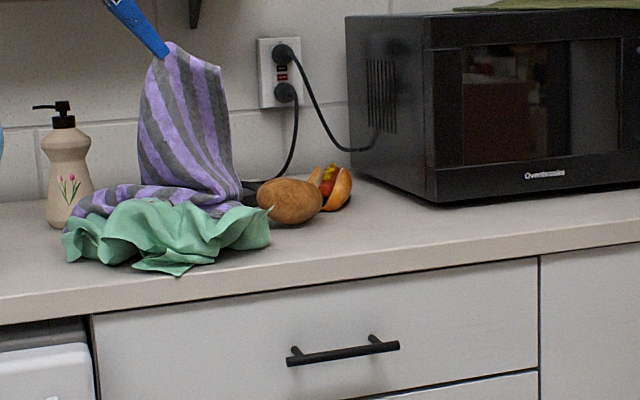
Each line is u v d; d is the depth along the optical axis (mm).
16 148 1567
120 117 1609
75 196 1345
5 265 1172
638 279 1295
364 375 1197
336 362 1182
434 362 1223
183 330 1117
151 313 1102
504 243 1213
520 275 1240
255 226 1166
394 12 1722
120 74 1597
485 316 1234
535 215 1309
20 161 1573
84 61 1576
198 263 1122
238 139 1675
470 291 1222
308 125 1709
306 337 1165
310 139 1715
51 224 1358
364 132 1593
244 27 1646
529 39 1349
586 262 1266
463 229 1249
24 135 1568
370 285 1179
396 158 1470
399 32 1408
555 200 1399
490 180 1368
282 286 1134
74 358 1043
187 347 1122
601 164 1418
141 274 1103
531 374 1270
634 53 1404
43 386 1036
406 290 1194
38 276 1115
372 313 1186
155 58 1223
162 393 1122
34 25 1544
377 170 1553
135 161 1628
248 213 1124
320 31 1687
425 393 1227
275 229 1297
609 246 1273
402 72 1413
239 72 1656
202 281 1104
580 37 1373
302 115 1703
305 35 1680
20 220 1429
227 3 1630
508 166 1373
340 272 1153
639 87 1416
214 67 1226
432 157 1342
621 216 1281
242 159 1683
